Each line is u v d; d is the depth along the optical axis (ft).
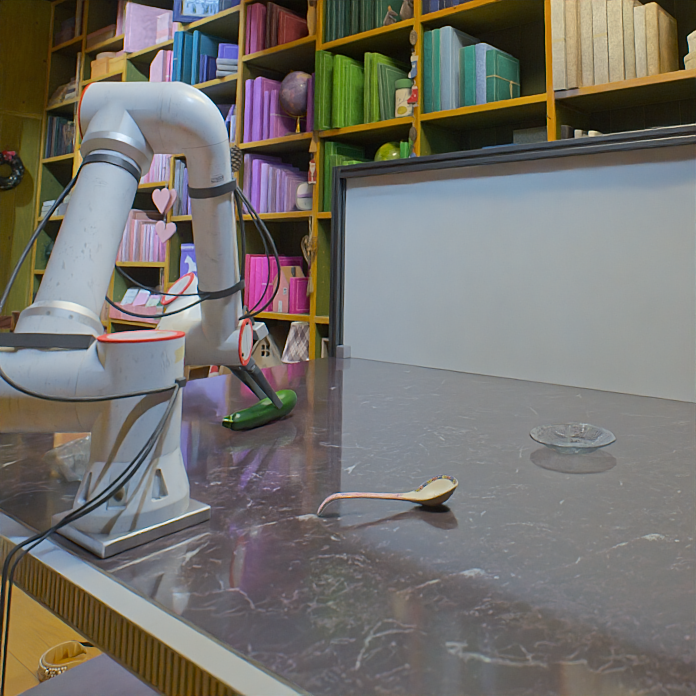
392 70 10.130
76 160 15.946
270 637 2.112
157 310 12.701
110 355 2.910
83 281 3.227
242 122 12.076
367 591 2.395
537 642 2.078
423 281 7.154
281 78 12.887
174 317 4.187
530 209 6.434
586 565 2.585
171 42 13.805
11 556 2.659
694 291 5.416
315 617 2.226
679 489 3.401
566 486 3.451
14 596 8.034
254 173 11.658
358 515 3.084
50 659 6.679
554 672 1.930
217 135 3.830
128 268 14.622
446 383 6.149
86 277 3.244
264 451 4.080
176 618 2.248
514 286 6.456
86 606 2.426
